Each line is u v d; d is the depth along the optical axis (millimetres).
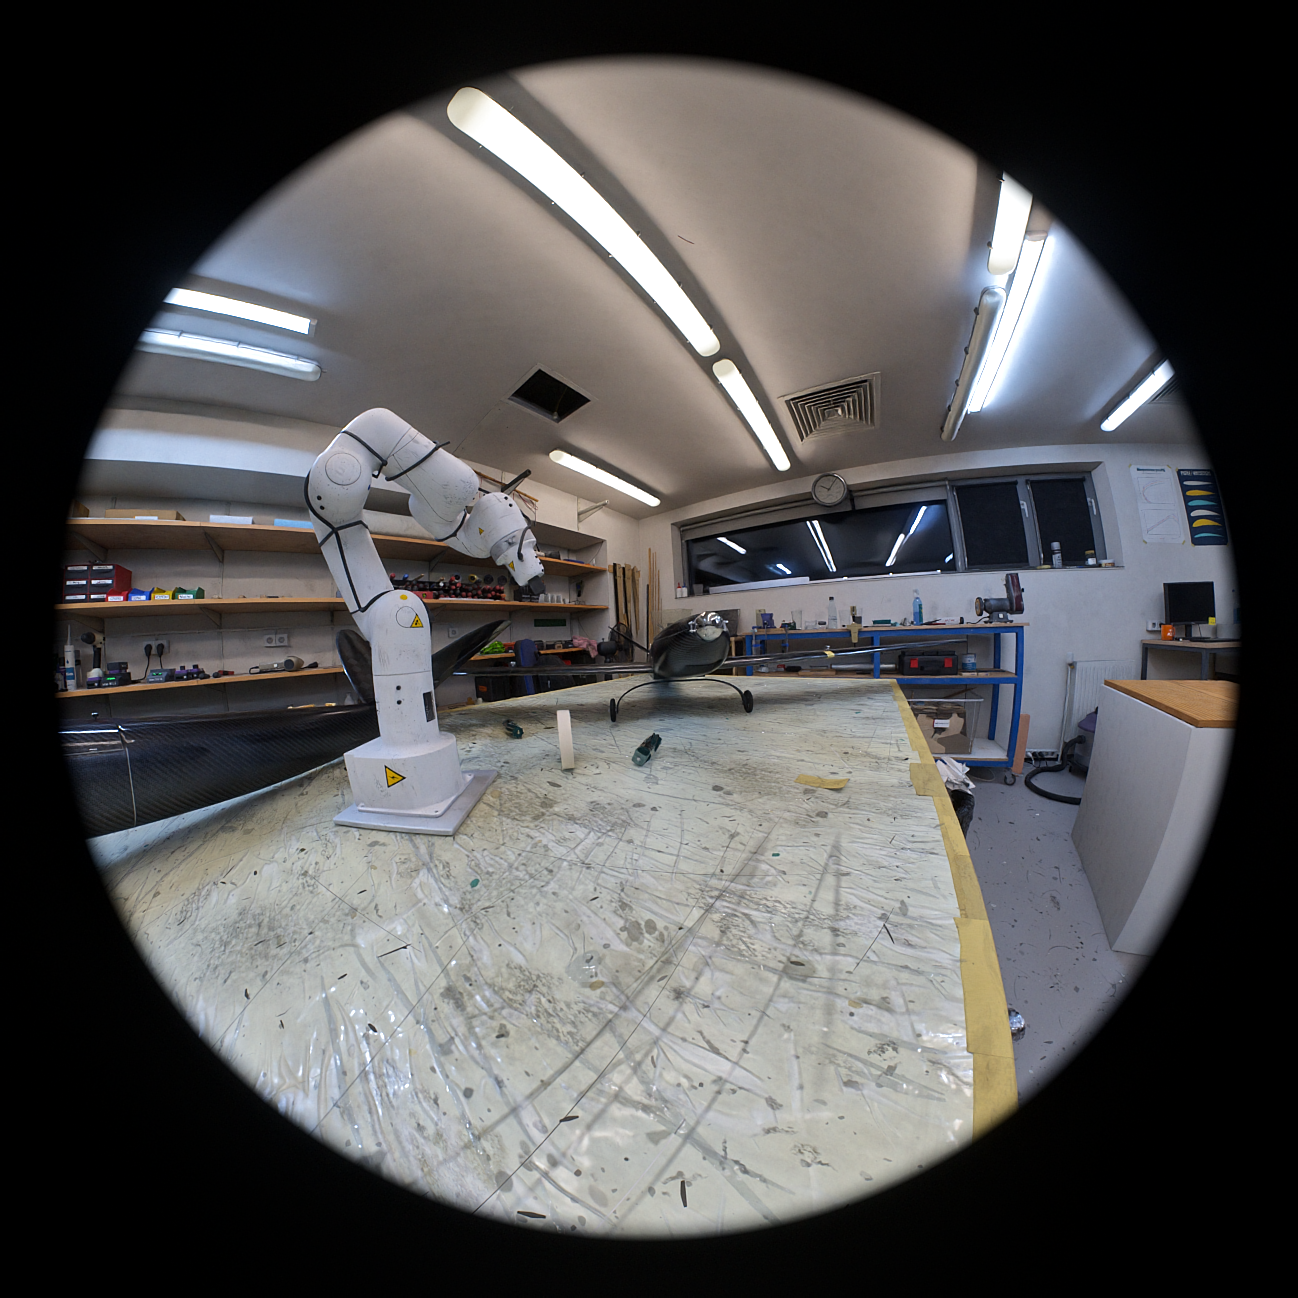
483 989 124
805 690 1012
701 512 2985
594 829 321
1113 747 518
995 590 1569
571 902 211
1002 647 1559
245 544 996
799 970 133
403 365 937
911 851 212
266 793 286
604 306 870
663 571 3297
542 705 1012
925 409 1267
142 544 525
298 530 1080
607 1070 84
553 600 2586
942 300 594
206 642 903
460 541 455
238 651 1060
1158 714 307
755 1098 64
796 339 1000
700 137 265
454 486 376
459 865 243
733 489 2687
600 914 199
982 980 79
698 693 1106
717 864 252
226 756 203
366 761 295
